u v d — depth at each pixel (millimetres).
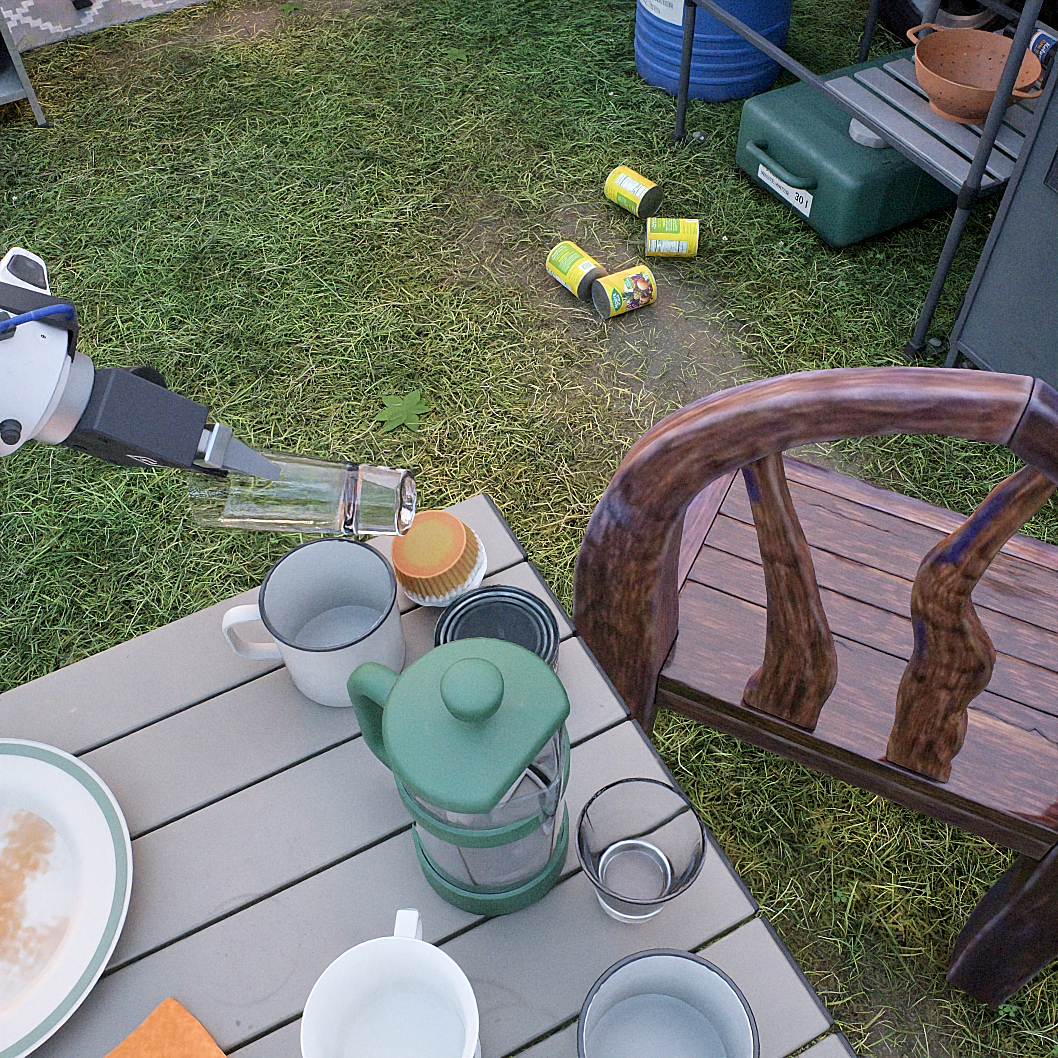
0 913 617
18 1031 563
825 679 883
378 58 2631
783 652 883
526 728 502
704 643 1005
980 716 948
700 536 1085
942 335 1925
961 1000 1220
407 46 2666
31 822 654
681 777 1393
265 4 2833
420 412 1838
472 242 2142
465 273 2082
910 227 2145
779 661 895
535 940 607
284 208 2232
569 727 692
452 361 1910
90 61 2678
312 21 2769
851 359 1877
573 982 591
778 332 1945
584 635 989
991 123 1521
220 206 2233
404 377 1902
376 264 2108
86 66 2647
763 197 2219
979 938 1083
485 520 801
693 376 1884
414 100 2498
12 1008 574
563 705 512
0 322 508
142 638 743
